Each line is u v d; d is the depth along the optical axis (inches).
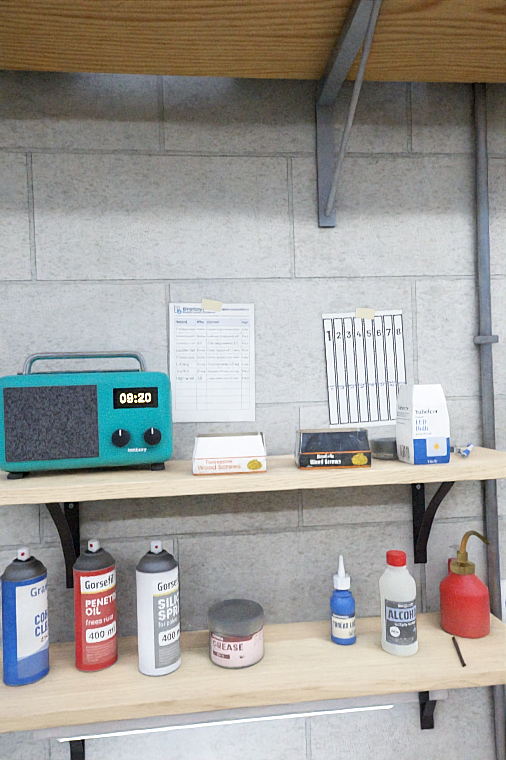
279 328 37.78
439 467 30.72
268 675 31.10
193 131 37.15
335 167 38.20
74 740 35.41
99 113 36.49
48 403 30.94
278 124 37.77
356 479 30.19
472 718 39.25
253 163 37.58
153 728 30.11
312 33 31.64
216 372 37.20
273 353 37.73
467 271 39.23
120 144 36.63
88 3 28.69
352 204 38.33
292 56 33.75
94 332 36.45
